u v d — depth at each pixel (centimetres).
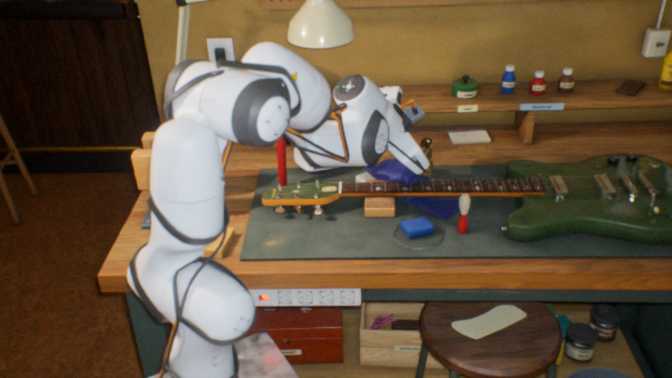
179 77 107.4
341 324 209.3
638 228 146.5
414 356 211.2
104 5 308.4
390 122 144.9
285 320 211.7
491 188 158.0
